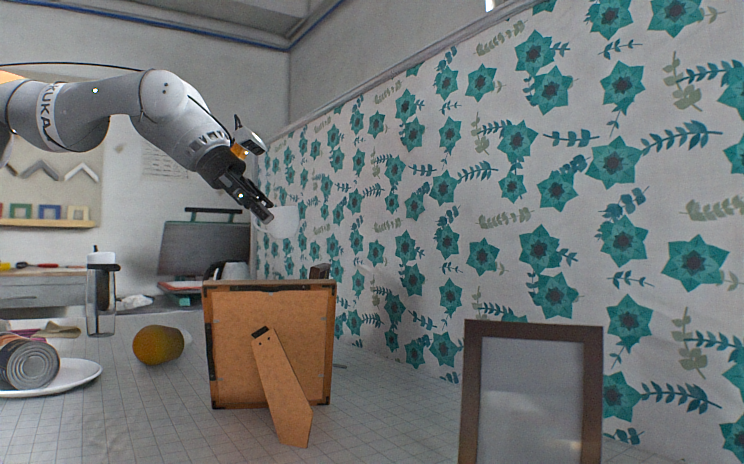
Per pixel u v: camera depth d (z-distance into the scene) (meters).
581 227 0.578
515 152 0.673
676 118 0.475
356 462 0.485
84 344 1.017
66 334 1.109
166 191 2.639
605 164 0.551
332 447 0.523
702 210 0.452
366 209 1.031
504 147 0.692
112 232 2.475
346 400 0.688
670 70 0.479
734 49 0.418
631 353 0.514
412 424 0.594
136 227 2.545
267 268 1.586
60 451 0.473
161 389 0.720
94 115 0.706
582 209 0.578
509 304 0.676
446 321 0.794
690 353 0.456
